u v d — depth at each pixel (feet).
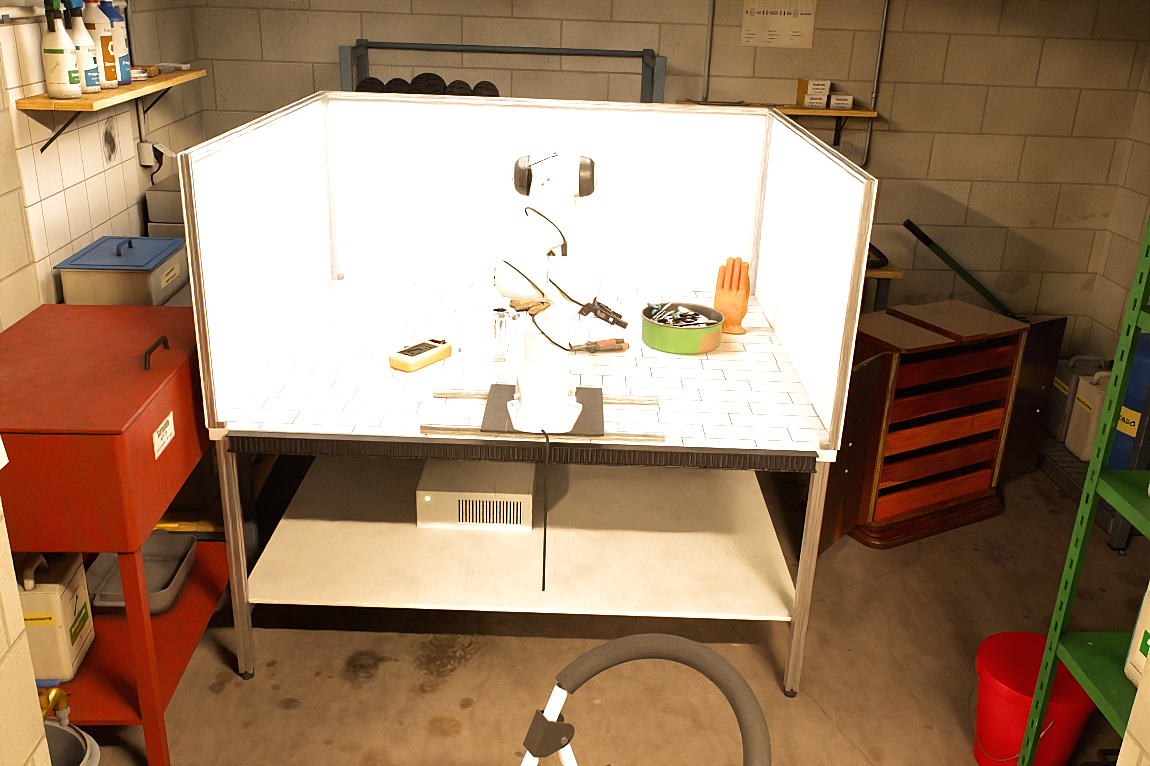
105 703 7.685
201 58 13.513
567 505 10.511
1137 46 14.044
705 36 13.721
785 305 10.224
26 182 8.823
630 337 10.407
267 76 13.636
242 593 8.609
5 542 4.971
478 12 13.472
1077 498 12.521
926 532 11.636
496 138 11.397
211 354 7.849
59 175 9.450
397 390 8.878
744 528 10.202
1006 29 13.877
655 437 8.087
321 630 9.632
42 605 7.612
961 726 8.703
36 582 7.691
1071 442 13.409
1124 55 14.079
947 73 14.052
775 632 9.865
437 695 8.830
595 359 9.774
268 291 9.481
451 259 11.903
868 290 15.144
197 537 10.245
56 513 6.845
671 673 9.225
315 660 9.214
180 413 7.814
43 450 6.675
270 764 7.998
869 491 11.245
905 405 11.098
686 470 11.359
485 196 11.634
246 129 8.487
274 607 9.949
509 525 9.967
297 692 8.800
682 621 9.978
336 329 10.308
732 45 13.780
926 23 13.798
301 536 9.751
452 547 9.665
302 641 9.465
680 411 8.674
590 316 10.931
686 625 9.919
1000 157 14.514
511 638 9.624
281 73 13.631
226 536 8.410
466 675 9.095
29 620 7.644
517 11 13.491
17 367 7.586
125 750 8.082
